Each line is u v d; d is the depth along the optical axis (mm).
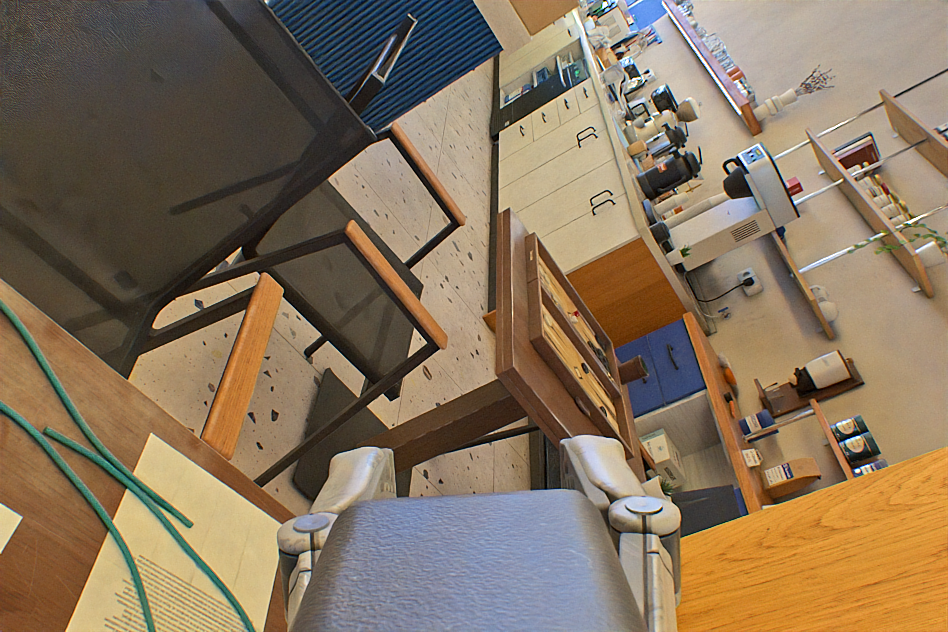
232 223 1126
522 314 1694
